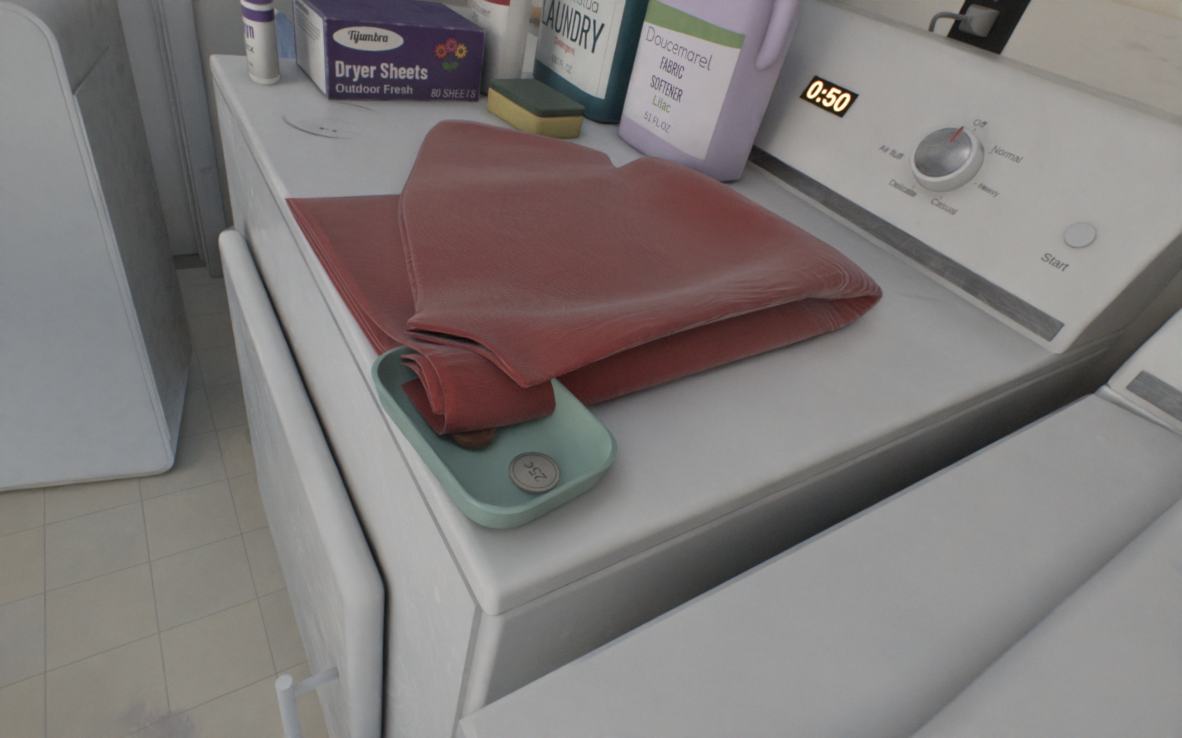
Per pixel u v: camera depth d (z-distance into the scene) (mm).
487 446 299
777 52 568
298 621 760
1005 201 533
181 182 1776
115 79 1031
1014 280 520
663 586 341
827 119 653
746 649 247
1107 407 454
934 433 443
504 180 510
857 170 623
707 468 322
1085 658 250
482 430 299
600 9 676
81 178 910
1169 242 462
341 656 457
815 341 444
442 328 317
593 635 331
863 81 634
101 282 1011
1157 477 398
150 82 1600
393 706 478
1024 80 540
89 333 1057
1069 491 368
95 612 1074
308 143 532
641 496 299
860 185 619
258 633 1100
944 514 331
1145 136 478
